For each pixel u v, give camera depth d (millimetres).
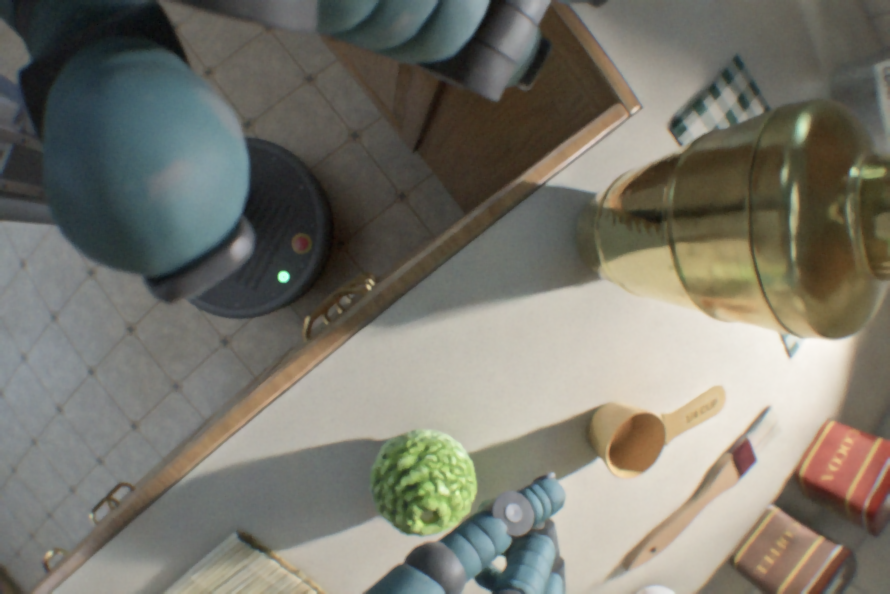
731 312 151
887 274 90
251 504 265
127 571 250
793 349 339
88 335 1024
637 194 192
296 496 270
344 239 1139
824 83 326
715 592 367
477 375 284
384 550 286
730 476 331
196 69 1008
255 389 259
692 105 290
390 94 828
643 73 284
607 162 285
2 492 976
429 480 226
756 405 339
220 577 257
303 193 901
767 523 346
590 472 309
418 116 778
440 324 275
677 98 291
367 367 270
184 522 257
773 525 338
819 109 100
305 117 1084
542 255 283
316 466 270
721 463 330
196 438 256
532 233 280
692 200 147
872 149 102
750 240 121
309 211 908
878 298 110
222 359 1110
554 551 139
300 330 1143
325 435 269
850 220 96
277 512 269
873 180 86
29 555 1010
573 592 323
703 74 294
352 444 273
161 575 256
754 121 125
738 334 324
